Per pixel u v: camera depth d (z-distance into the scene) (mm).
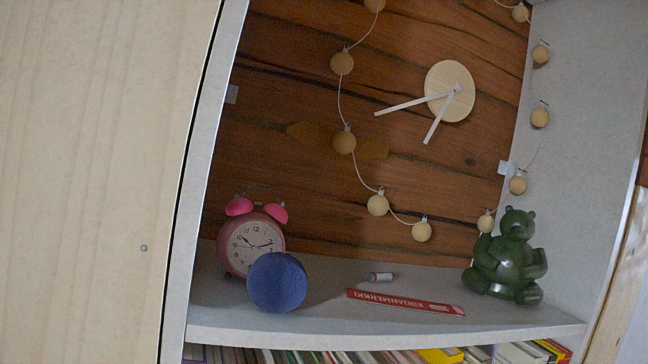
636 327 921
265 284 358
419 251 761
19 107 239
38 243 257
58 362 272
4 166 241
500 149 780
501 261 581
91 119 259
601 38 568
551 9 688
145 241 285
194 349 360
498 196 800
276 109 619
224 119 604
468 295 576
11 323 255
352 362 430
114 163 270
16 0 226
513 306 552
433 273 683
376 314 433
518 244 585
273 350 441
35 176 250
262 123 625
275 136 628
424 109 704
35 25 234
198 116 288
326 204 668
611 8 549
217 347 386
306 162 646
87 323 277
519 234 569
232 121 608
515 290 576
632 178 496
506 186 763
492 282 592
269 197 634
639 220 825
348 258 698
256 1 580
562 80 650
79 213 265
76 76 250
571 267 571
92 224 270
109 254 277
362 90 658
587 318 518
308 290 470
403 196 715
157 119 276
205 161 294
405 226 726
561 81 652
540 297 547
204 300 367
